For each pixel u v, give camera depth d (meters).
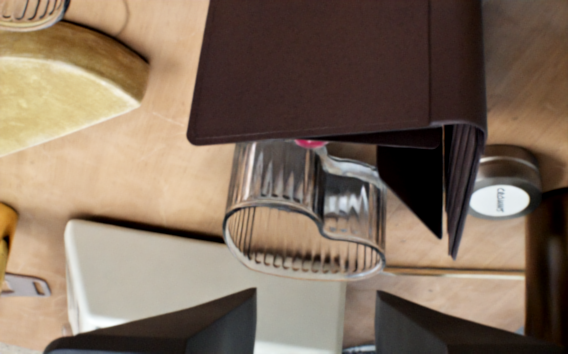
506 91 0.468
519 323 0.711
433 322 0.201
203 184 0.573
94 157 0.557
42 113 0.469
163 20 0.445
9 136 0.488
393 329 0.221
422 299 0.686
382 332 0.234
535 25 0.423
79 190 0.593
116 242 0.608
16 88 0.454
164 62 0.473
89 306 0.583
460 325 0.197
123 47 0.461
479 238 0.601
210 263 0.612
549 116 0.482
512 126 0.493
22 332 0.825
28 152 0.559
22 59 0.436
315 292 0.615
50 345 0.177
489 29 0.429
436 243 0.611
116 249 0.605
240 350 0.226
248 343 0.235
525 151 0.508
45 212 0.623
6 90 0.456
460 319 0.205
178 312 0.208
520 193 0.507
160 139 0.534
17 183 0.593
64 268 0.696
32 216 0.630
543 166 0.523
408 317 0.207
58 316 0.781
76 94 0.454
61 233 0.647
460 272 0.637
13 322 0.806
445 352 0.177
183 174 0.565
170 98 0.500
